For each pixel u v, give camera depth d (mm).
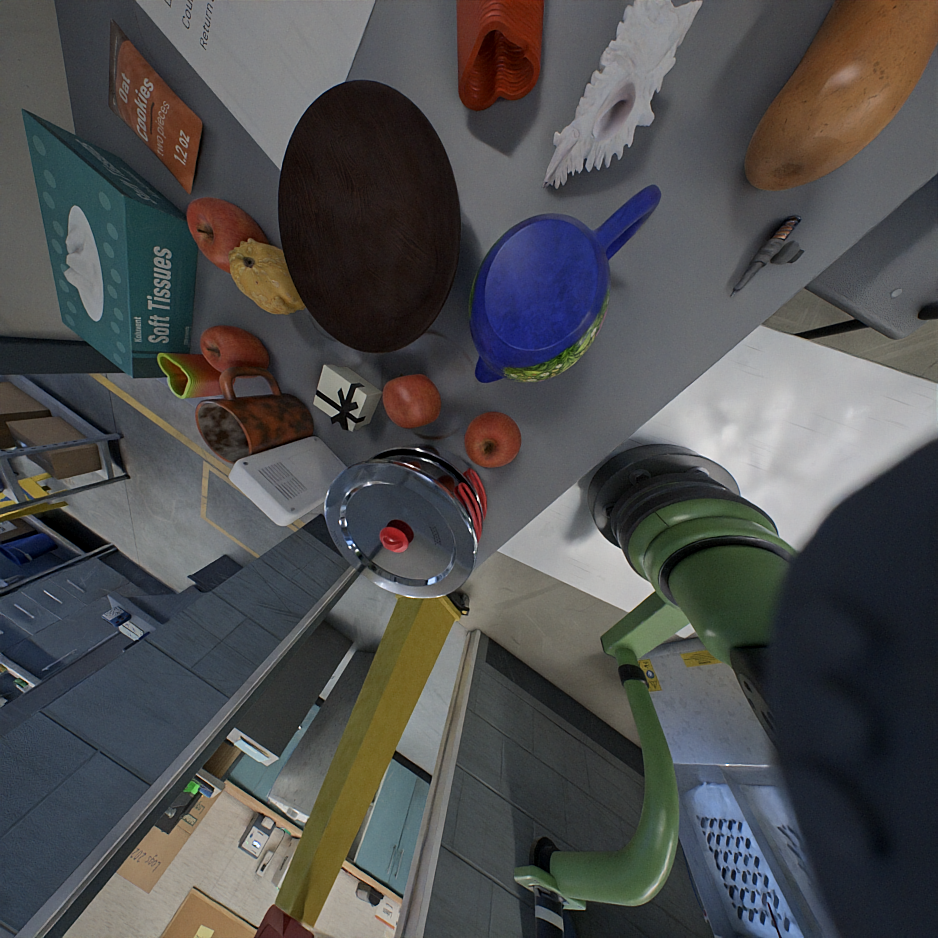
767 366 287
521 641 1532
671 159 176
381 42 191
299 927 592
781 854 796
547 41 170
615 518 324
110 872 640
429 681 2048
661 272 201
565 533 447
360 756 818
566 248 121
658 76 145
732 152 168
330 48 199
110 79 243
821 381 280
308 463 328
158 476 1898
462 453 315
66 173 240
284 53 208
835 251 173
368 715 909
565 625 1377
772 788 876
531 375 170
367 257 252
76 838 587
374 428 335
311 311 241
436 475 250
